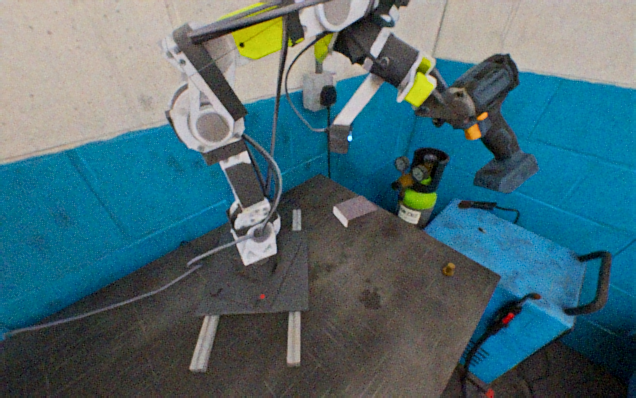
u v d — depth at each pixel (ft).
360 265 1.872
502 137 1.286
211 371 1.330
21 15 1.036
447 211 3.319
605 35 2.450
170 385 1.279
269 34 0.887
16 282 1.437
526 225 3.715
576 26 2.553
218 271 1.709
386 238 2.087
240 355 1.391
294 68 2.080
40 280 1.515
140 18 1.291
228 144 1.057
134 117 1.467
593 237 3.216
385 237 2.095
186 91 0.911
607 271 2.300
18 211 1.305
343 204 2.284
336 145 1.432
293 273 1.707
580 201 3.149
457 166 4.055
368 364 1.367
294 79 2.131
